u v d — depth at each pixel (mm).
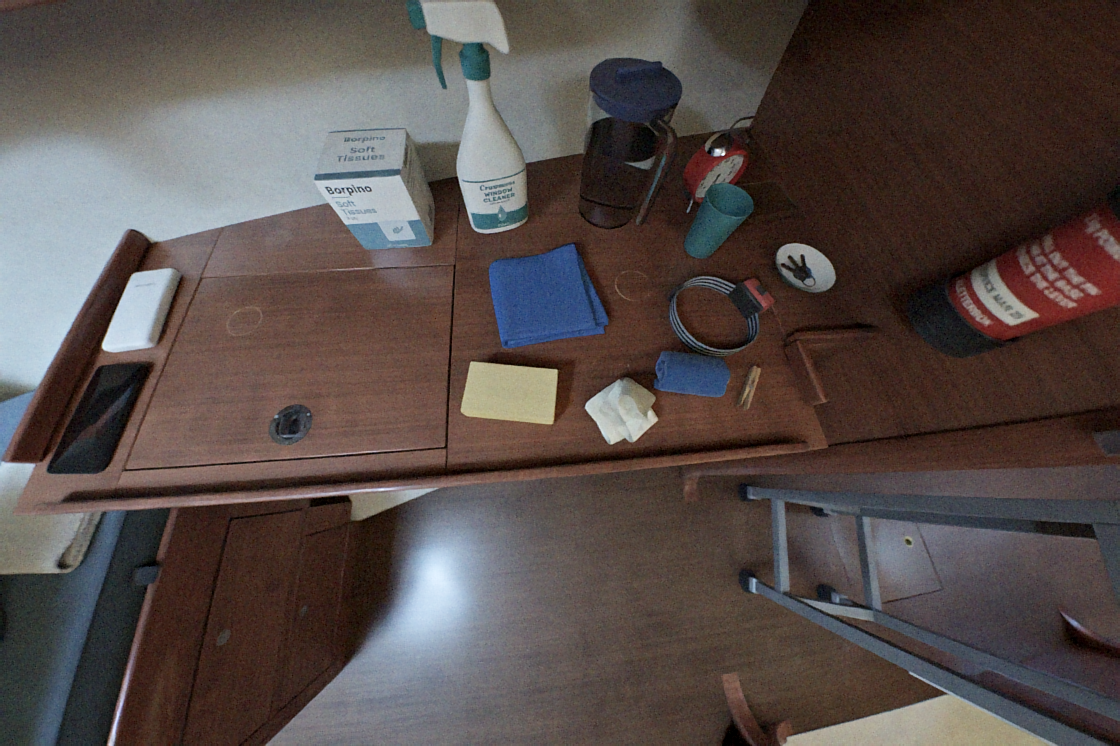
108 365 374
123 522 420
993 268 268
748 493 1034
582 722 838
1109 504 338
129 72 322
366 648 877
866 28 414
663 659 904
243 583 586
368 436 368
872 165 430
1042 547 1071
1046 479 1175
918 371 395
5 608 362
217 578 539
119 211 418
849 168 463
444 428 377
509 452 370
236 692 545
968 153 326
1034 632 962
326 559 829
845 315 476
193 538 494
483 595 945
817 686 891
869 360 458
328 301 437
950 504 502
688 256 504
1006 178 299
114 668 389
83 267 444
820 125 503
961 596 999
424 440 370
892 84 392
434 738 808
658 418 396
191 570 486
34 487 323
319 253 469
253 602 603
